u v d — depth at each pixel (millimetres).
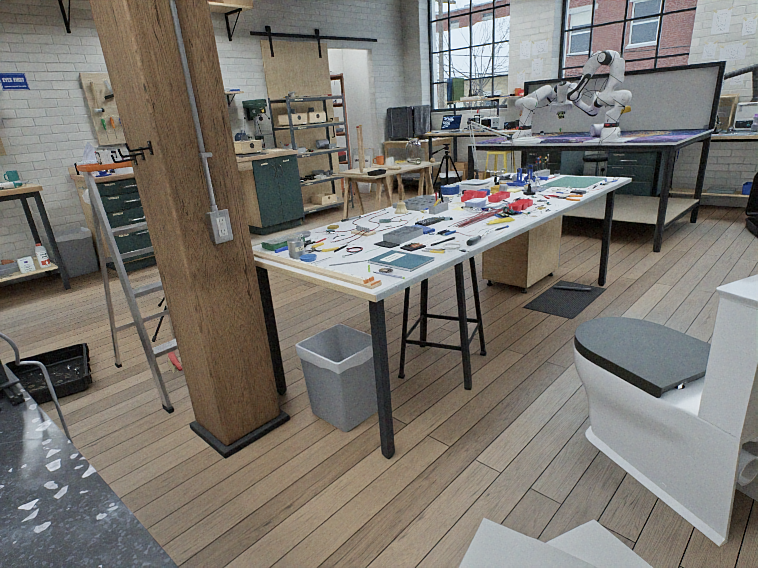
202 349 1839
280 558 1512
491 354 2603
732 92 4921
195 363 1939
